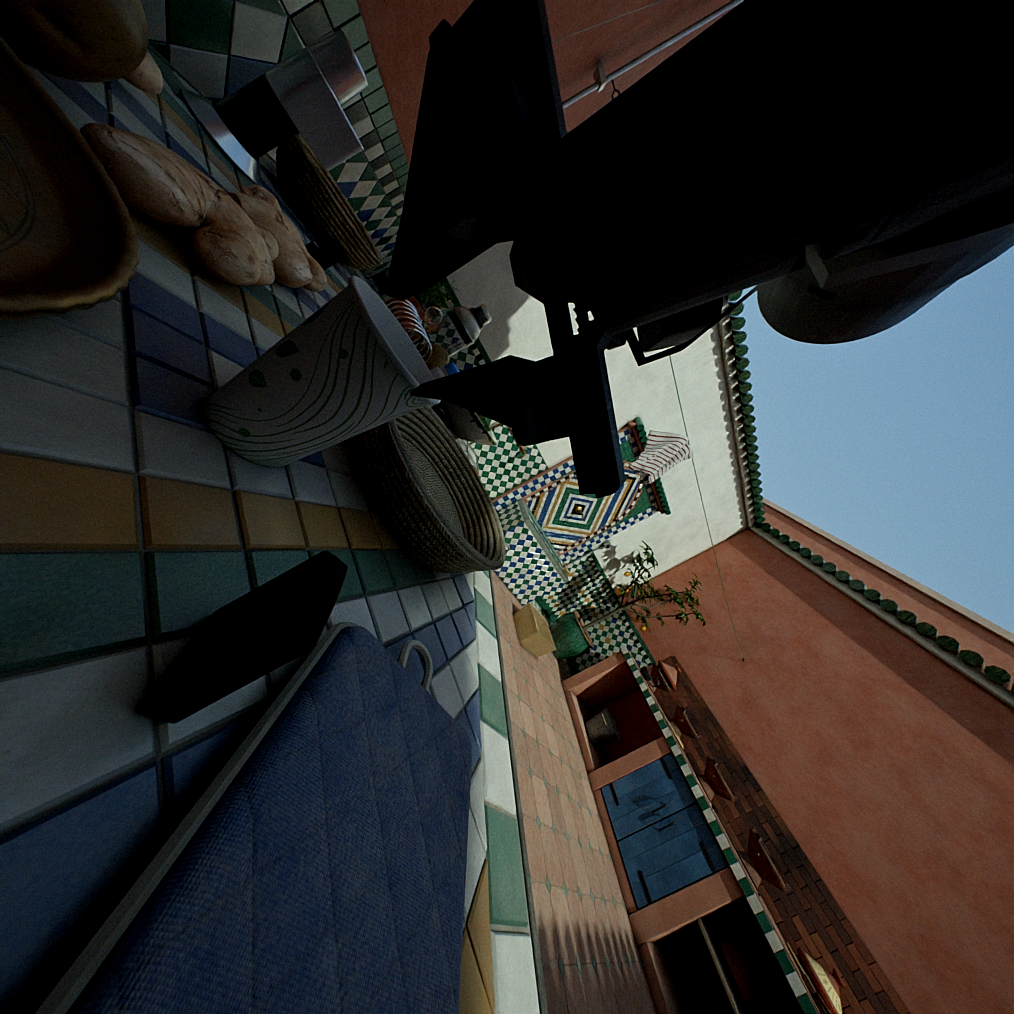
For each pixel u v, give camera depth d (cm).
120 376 13.5
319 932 8.7
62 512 9.9
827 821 217.3
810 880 202.6
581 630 339.3
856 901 190.9
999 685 226.5
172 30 36.4
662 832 209.7
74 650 8.7
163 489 12.8
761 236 7.0
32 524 9.2
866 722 244.0
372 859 10.9
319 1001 8.1
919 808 205.6
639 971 169.6
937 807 203.0
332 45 34.6
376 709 14.1
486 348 254.6
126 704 9.1
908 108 5.2
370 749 12.9
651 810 219.8
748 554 392.7
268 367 15.5
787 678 284.9
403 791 13.3
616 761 248.9
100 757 8.3
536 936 18.8
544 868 140.4
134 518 11.5
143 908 6.9
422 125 9.3
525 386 9.7
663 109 6.4
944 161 5.6
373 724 13.6
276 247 27.5
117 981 6.0
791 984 152.0
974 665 235.2
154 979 6.3
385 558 24.7
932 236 7.2
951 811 199.8
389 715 14.6
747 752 260.1
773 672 292.7
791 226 6.7
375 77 56.0
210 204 21.8
